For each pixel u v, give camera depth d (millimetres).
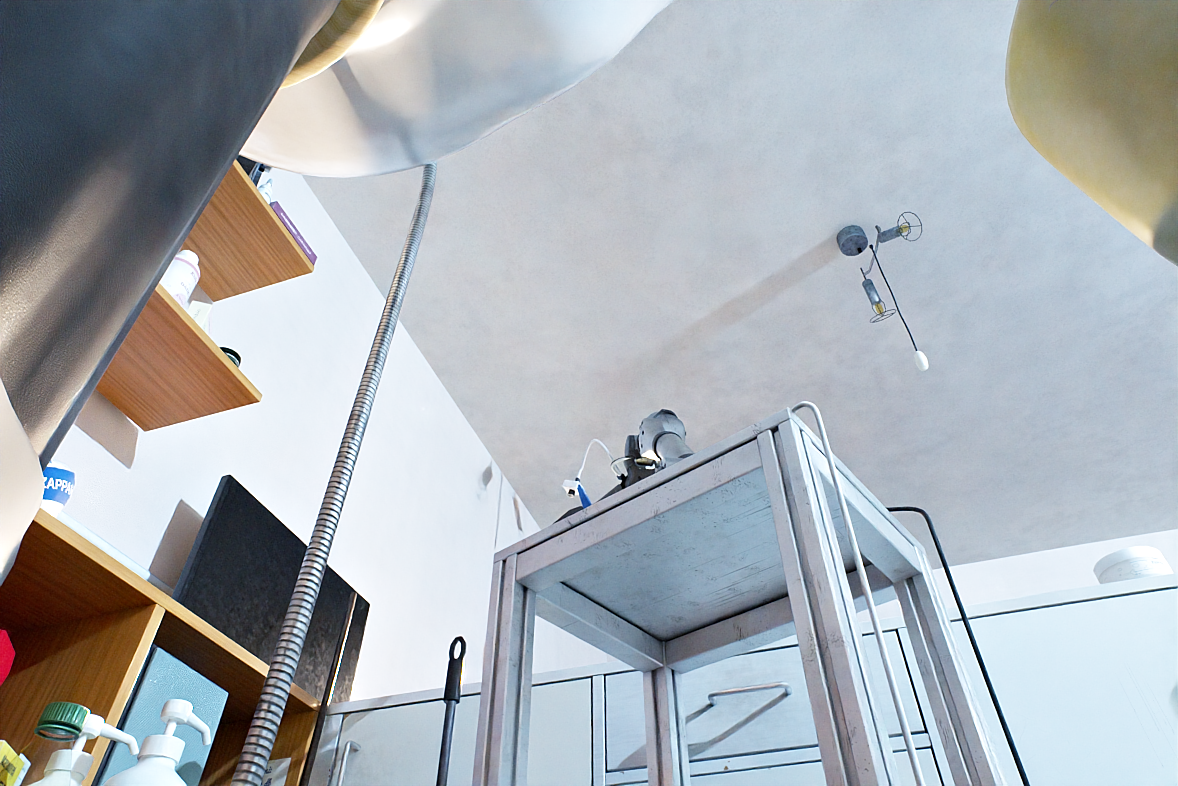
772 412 2921
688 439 3028
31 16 143
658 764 996
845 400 2877
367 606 1813
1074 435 3028
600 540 851
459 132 619
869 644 1120
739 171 2200
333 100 551
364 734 1283
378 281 2470
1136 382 2818
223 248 1585
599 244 2376
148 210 180
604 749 1141
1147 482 3247
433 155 654
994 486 3260
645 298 2528
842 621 615
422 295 2512
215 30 201
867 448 3075
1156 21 434
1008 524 3461
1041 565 3577
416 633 2224
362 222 2313
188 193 199
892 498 3314
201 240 1571
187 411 1383
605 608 1032
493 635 877
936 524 3456
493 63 542
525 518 3305
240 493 1490
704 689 1153
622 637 1027
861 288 2502
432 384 2722
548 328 2617
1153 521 3451
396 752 1243
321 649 1614
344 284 2292
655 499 830
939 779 979
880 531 843
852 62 1978
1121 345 2687
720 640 1037
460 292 2505
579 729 1173
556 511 3362
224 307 1749
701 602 1022
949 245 2383
